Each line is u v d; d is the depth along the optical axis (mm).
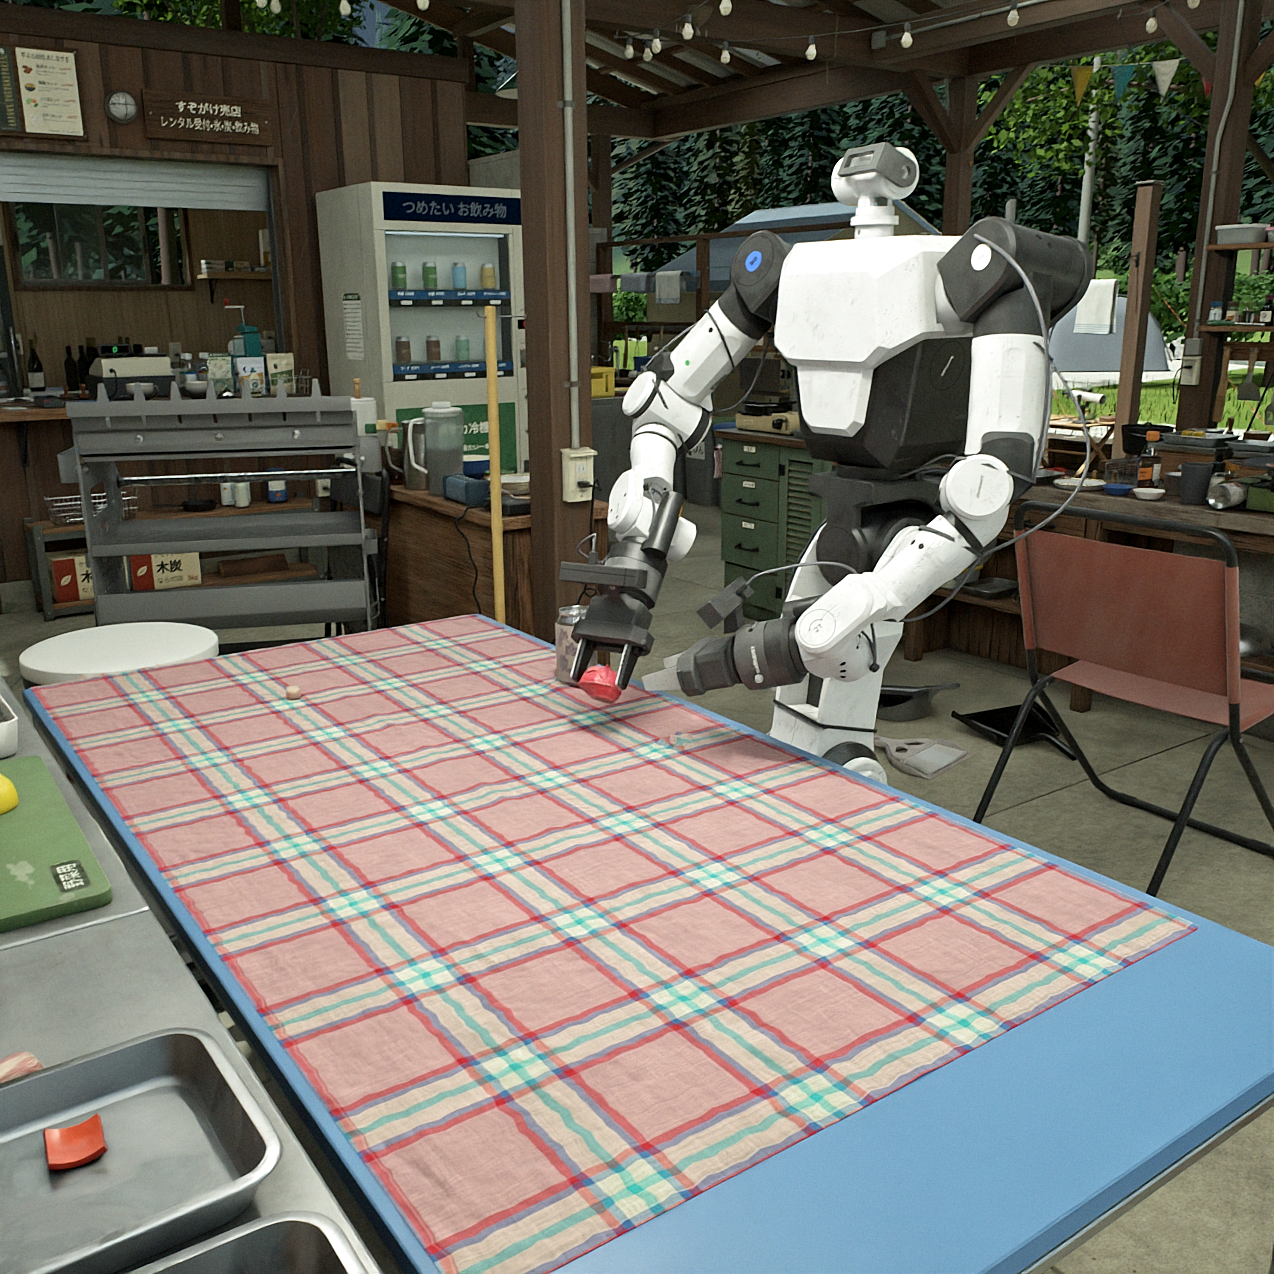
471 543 3228
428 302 5405
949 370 1586
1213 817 3118
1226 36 5055
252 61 5433
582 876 1280
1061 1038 992
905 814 1429
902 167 1545
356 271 5406
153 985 819
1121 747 3615
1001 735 3684
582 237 2807
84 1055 692
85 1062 687
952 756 3503
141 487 5550
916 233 9360
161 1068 710
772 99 8409
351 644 2173
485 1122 894
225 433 2893
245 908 1217
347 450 2990
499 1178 836
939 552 1467
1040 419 1451
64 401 5471
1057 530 3881
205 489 5719
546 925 1178
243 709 1824
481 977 1088
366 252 5284
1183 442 5011
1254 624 3633
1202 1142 930
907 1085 934
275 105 5530
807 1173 840
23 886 935
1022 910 1200
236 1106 654
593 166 9405
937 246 1521
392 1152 863
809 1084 935
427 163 6003
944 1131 882
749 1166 846
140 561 5377
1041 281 1432
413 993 1063
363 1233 1737
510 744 1668
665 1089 930
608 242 9222
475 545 3211
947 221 7338
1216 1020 1016
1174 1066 955
